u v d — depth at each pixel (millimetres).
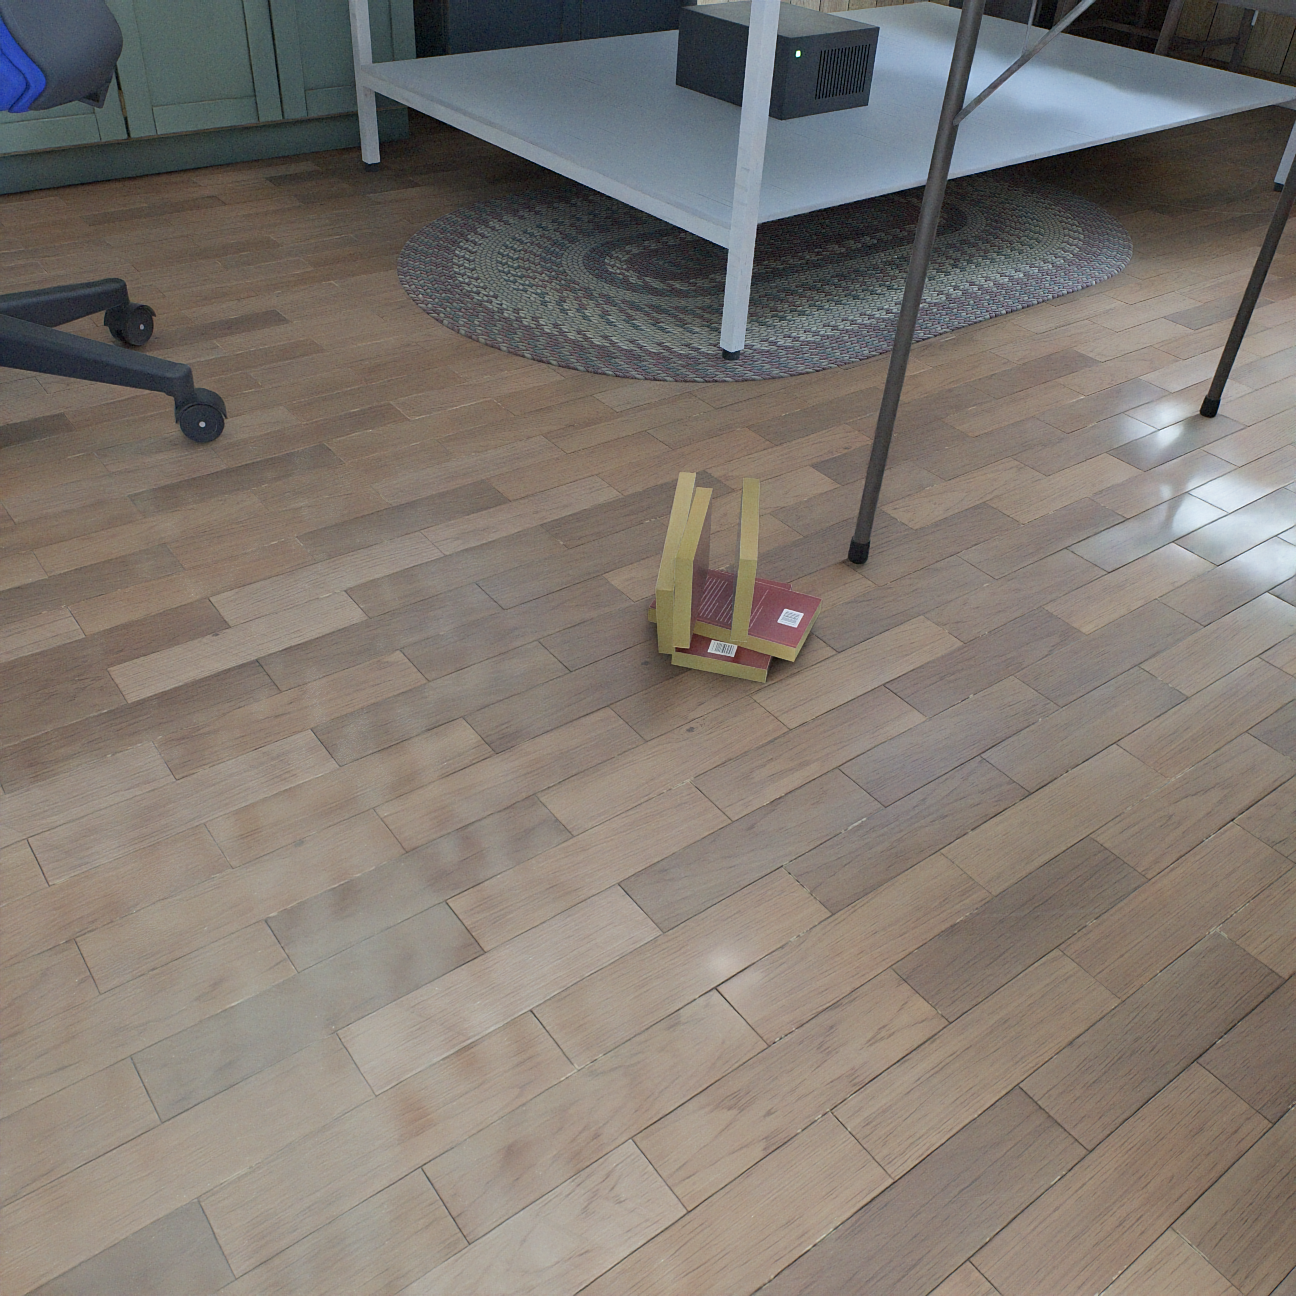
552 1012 1008
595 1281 837
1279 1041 1022
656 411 1893
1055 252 2568
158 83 2537
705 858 1154
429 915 1083
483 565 1529
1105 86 2836
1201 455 1868
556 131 2295
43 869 1102
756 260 2438
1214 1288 855
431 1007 1006
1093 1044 1010
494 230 2501
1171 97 2780
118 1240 843
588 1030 996
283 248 2370
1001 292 2366
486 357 2019
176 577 1475
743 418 1889
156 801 1177
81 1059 952
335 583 1481
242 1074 949
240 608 1431
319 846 1141
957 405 1964
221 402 1735
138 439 1740
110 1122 912
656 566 1547
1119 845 1195
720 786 1233
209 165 2754
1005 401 1985
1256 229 2775
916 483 1753
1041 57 3061
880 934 1091
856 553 1565
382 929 1068
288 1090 940
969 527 1662
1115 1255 870
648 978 1040
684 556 1277
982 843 1188
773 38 1757
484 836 1162
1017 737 1317
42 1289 815
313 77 2720
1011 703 1363
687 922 1091
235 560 1510
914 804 1226
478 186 2738
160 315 2087
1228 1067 999
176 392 1680
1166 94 2802
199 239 2385
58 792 1179
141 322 1966
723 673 1377
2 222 2405
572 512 1641
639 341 2093
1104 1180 915
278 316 2109
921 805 1226
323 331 2069
